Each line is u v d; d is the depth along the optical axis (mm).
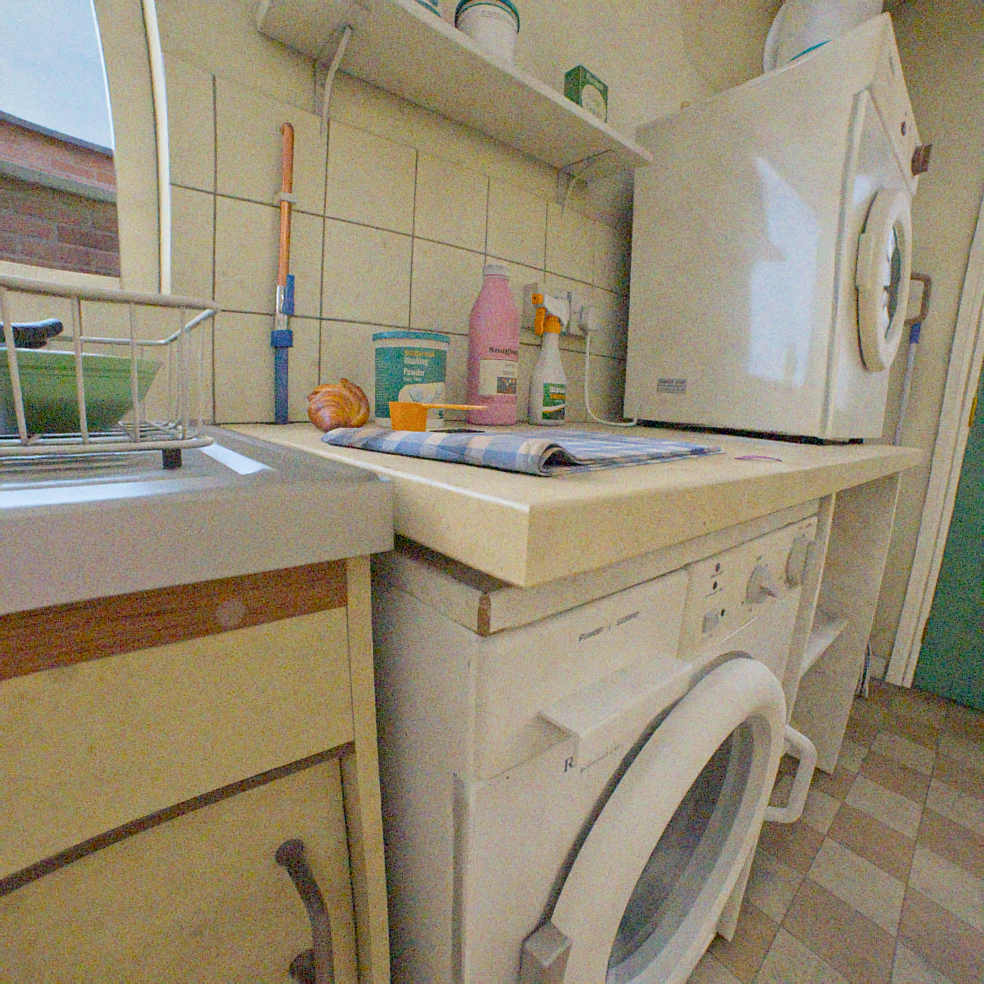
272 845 306
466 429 636
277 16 568
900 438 1568
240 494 213
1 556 158
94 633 203
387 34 593
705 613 441
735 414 914
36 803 199
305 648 276
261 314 669
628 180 1129
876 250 756
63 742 202
